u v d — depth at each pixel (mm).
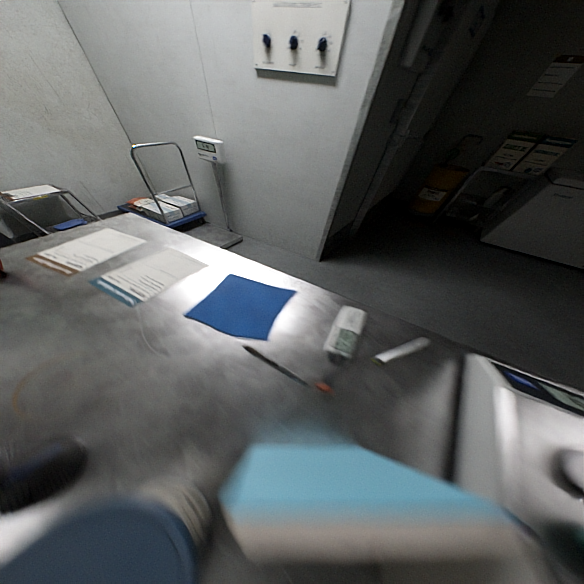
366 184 1649
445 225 2749
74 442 247
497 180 2389
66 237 540
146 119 1598
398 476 155
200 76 1184
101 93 1585
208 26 997
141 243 547
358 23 785
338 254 2058
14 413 270
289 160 1320
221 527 217
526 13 1590
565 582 155
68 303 397
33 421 266
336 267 1906
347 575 202
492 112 2030
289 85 1026
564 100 1799
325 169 1259
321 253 1843
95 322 373
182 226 2180
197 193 1997
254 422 285
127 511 150
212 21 976
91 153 1738
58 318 372
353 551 213
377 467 179
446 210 2863
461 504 109
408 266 2014
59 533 141
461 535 97
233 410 293
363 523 97
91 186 1864
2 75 1245
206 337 370
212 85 1191
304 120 1112
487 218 2714
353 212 1856
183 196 2139
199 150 1480
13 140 1409
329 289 1691
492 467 224
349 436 283
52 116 1474
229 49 1027
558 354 1425
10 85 1283
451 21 991
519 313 1680
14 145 1424
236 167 1552
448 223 2802
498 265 2163
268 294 451
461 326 1530
